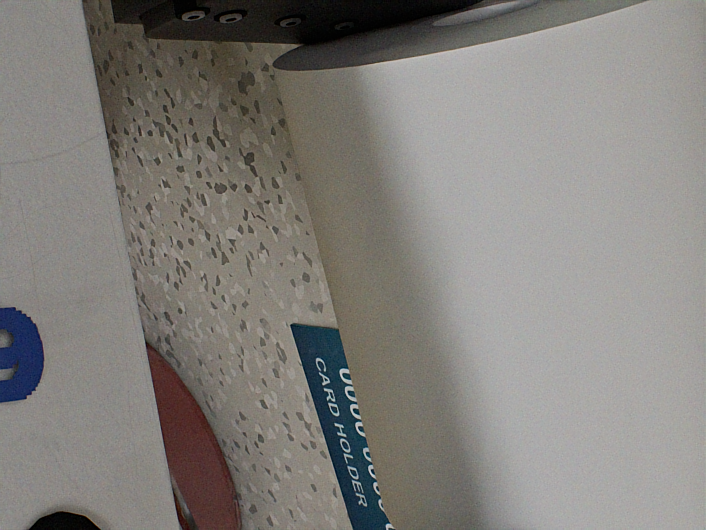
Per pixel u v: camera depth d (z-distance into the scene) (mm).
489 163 105
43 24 68
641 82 105
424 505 124
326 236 122
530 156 104
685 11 108
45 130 67
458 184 106
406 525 130
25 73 66
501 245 107
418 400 118
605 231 107
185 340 277
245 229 234
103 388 67
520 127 103
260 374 253
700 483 117
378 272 115
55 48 69
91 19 254
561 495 115
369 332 120
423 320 113
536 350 110
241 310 248
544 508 116
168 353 288
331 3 120
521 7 128
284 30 128
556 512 116
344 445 233
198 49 223
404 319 115
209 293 257
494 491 117
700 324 114
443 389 115
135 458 68
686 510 117
